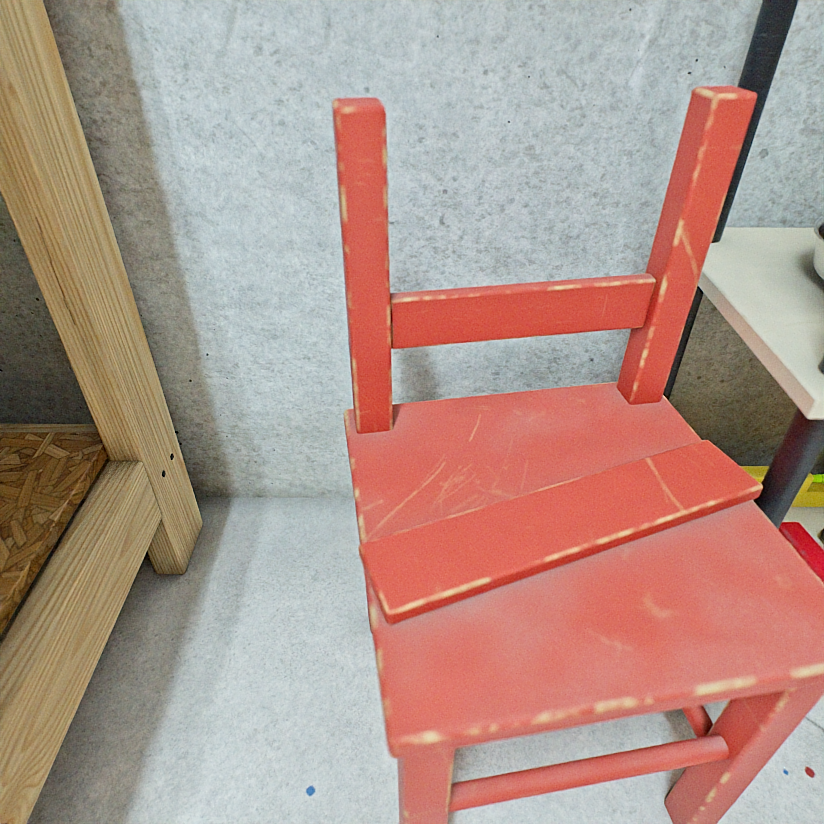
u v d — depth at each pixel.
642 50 0.537
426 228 0.637
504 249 0.650
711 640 0.367
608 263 0.659
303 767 0.595
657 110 0.566
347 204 0.401
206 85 0.556
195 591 0.756
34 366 0.747
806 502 0.761
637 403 0.554
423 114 0.570
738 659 0.357
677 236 0.458
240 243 0.648
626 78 0.550
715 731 0.473
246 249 0.652
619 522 0.423
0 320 0.708
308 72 0.549
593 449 0.506
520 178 0.605
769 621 0.378
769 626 0.375
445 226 0.635
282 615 0.729
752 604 0.387
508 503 0.438
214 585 0.763
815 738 0.617
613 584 0.399
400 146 0.587
